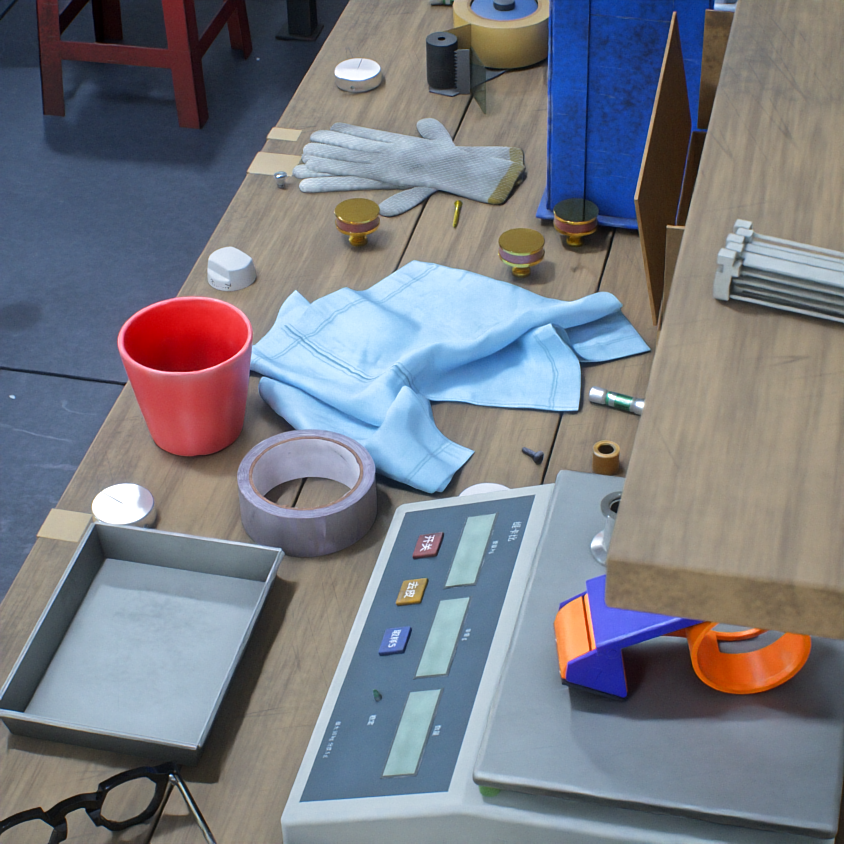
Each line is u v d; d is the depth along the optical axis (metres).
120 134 3.711
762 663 1.250
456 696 1.285
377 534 1.523
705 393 0.720
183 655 1.422
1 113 3.790
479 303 1.759
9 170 3.619
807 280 0.749
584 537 1.359
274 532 1.496
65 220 3.477
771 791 1.175
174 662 1.417
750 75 0.909
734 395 0.719
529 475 1.575
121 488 1.547
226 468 1.590
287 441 1.552
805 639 1.209
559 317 1.687
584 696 1.241
